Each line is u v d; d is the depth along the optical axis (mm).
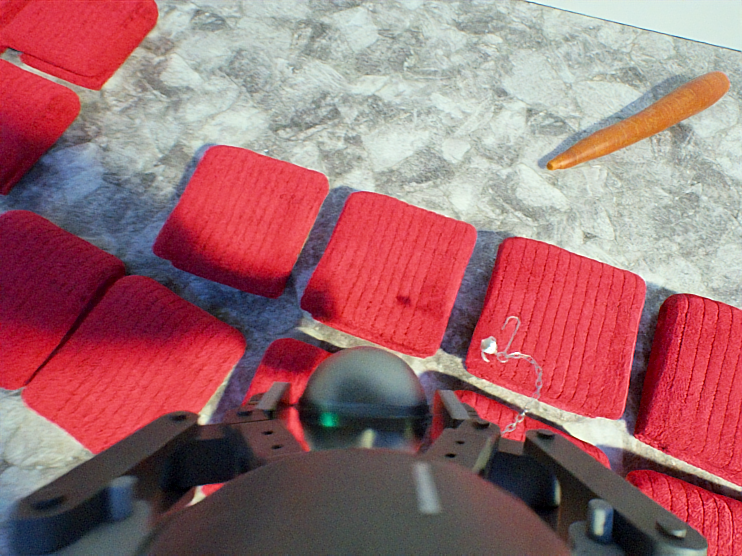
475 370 311
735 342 285
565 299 300
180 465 135
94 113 414
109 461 110
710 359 284
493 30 449
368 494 52
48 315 304
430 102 414
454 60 434
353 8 464
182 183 383
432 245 318
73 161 393
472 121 405
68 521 90
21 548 87
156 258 356
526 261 309
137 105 417
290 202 336
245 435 117
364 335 319
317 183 341
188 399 281
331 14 461
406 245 318
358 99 417
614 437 301
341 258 317
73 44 405
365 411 162
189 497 137
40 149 387
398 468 59
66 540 90
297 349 290
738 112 405
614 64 429
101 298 330
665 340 298
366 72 430
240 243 326
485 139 397
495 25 451
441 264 315
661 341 305
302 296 311
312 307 307
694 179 378
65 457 300
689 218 364
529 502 138
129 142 401
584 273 306
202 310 312
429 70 430
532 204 371
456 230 323
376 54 438
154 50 444
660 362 293
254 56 439
